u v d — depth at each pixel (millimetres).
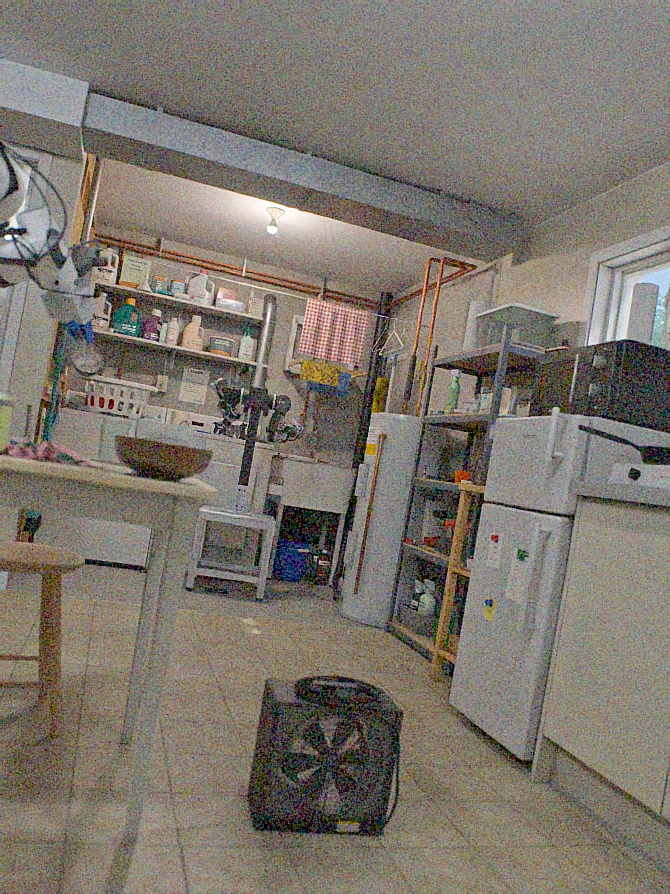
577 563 2061
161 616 1414
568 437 2185
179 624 3259
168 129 3125
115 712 2083
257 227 4564
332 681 1668
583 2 2003
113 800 1569
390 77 2581
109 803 1552
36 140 3198
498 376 3170
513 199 3465
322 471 4974
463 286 4473
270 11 2303
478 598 2531
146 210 4582
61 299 1679
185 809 1587
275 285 5423
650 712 1695
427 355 4104
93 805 1531
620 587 1873
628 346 2233
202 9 2349
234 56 2610
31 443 1427
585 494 2017
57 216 3336
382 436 3978
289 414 5485
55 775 1633
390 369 5475
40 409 3696
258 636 3293
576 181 3149
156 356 5183
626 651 1809
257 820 1544
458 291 4532
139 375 5152
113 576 4093
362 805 1611
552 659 2093
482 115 2735
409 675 3057
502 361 3170
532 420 2394
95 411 4469
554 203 3424
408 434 3974
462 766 2122
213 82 2826
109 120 3051
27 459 1347
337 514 5621
